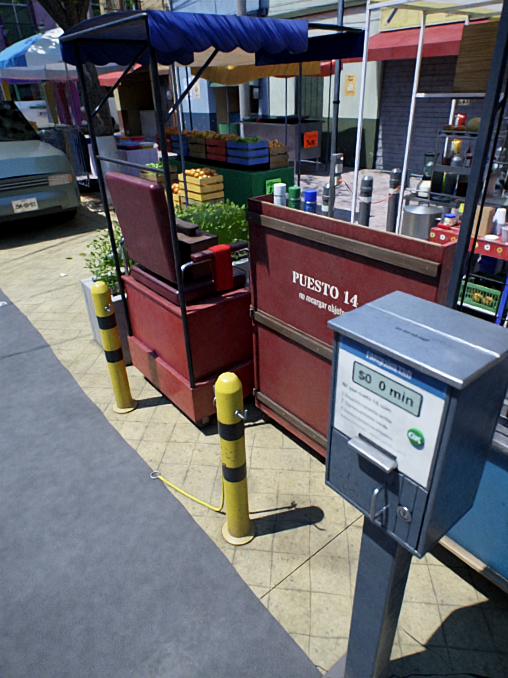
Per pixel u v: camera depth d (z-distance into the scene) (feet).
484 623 5.424
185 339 7.468
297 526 6.699
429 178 13.679
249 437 8.432
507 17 3.226
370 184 14.922
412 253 4.843
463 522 5.376
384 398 2.678
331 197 13.356
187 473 7.692
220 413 5.431
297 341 6.859
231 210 11.702
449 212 18.822
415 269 4.818
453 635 5.318
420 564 6.111
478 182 3.769
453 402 2.305
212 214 11.207
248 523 6.482
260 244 6.874
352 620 4.207
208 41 5.621
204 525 6.767
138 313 9.021
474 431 2.634
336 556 6.254
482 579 5.901
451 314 2.817
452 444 2.475
